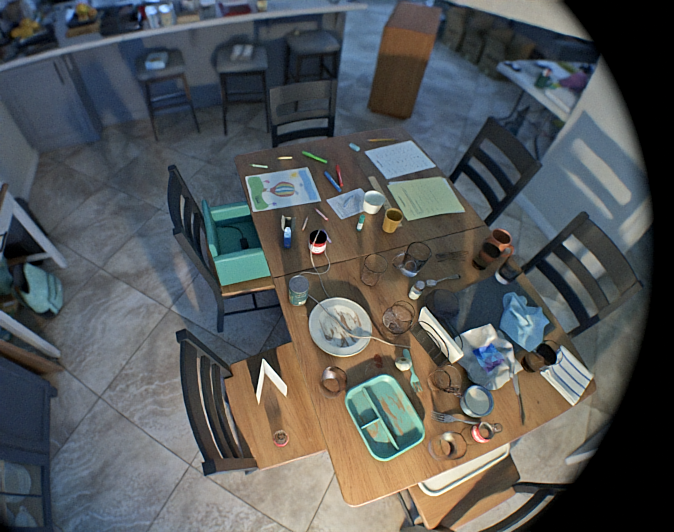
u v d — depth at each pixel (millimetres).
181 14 2414
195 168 2769
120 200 2574
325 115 1911
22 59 2234
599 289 1157
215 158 2839
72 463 1511
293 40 2809
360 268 1255
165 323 1958
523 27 3508
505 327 1082
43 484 1316
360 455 890
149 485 1463
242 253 1417
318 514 1383
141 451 1553
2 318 1415
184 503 1419
